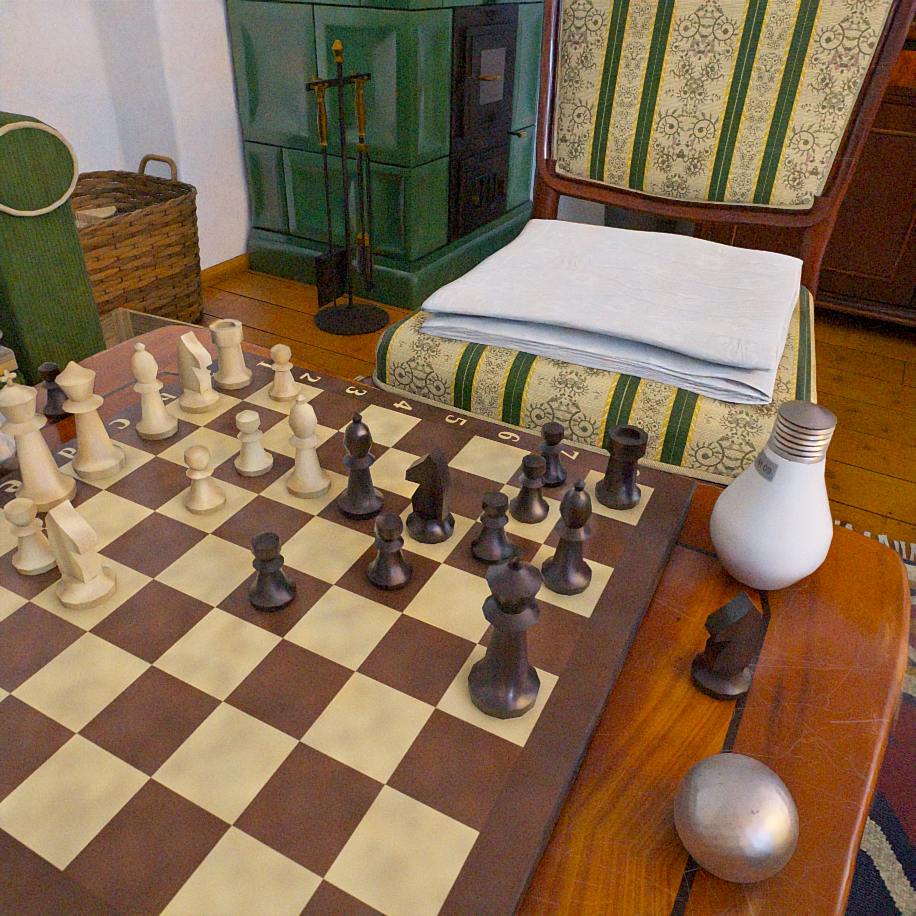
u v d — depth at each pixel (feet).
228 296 6.759
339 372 5.613
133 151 6.544
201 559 1.252
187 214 5.733
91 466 1.418
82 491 1.396
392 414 1.663
